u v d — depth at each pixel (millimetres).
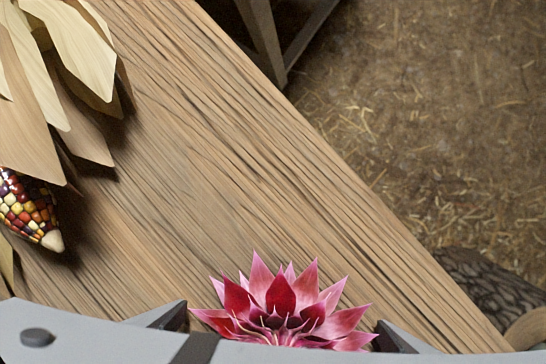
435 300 153
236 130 158
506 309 616
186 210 158
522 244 1027
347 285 155
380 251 155
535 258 1025
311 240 156
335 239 155
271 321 134
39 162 105
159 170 159
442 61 1044
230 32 1069
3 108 107
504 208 1031
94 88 125
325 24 1059
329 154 156
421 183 1040
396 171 1045
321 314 137
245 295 137
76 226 160
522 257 1026
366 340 142
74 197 160
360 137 1050
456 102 1041
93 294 159
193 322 157
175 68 159
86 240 160
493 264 867
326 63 1057
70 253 160
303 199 156
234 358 57
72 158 160
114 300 159
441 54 1044
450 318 153
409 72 1047
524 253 1026
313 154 156
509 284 697
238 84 158
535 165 1029
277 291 137
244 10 490
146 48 160
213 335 64
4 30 109
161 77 159
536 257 1024
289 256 156
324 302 136
